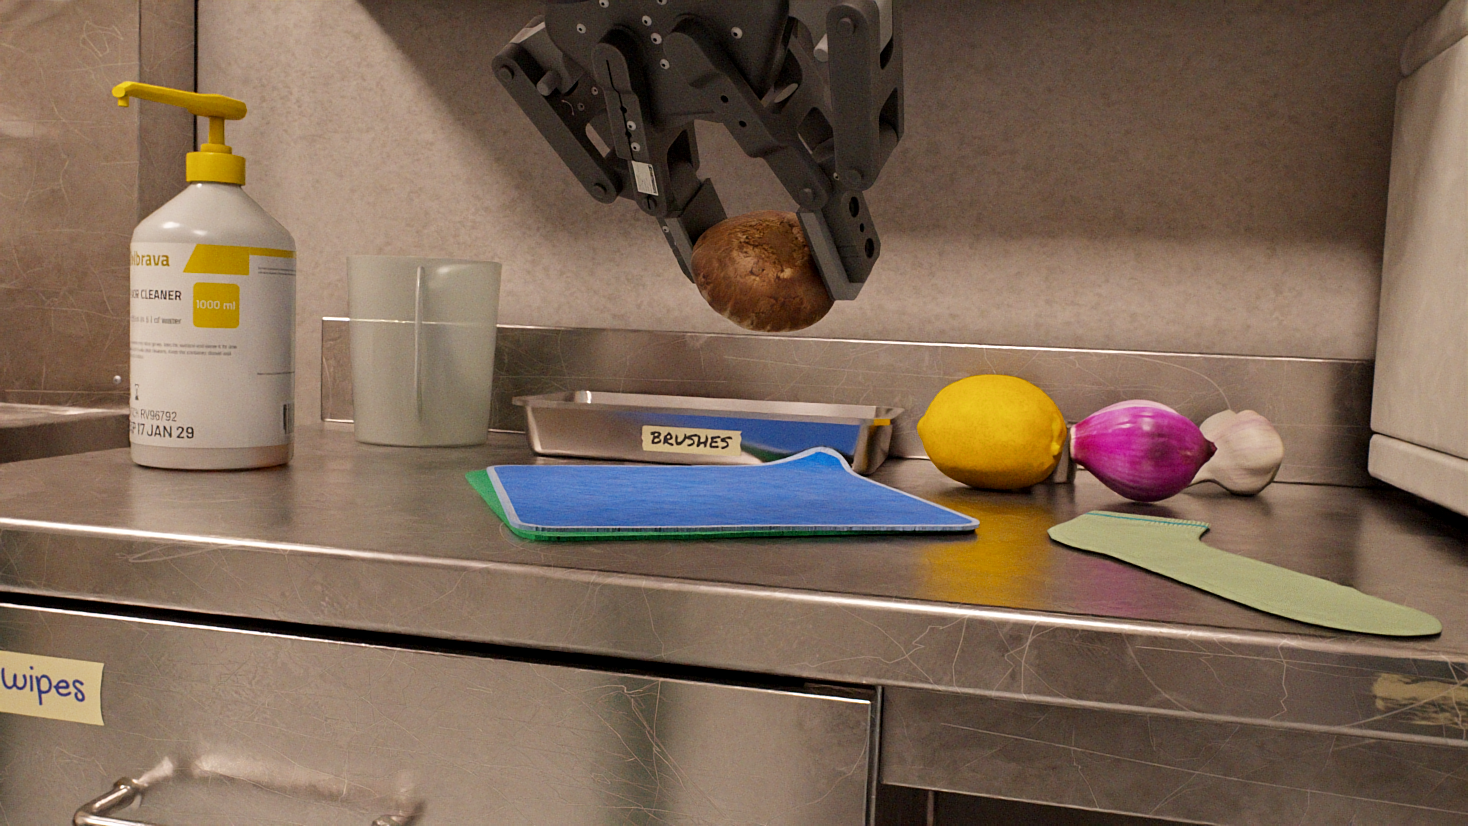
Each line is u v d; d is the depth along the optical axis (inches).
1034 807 38.65
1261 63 35.75
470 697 20.33
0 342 43.26
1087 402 36.49
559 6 14.56
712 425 33.52
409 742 20.66
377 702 20.76
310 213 43.51
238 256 29.13
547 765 20.07
